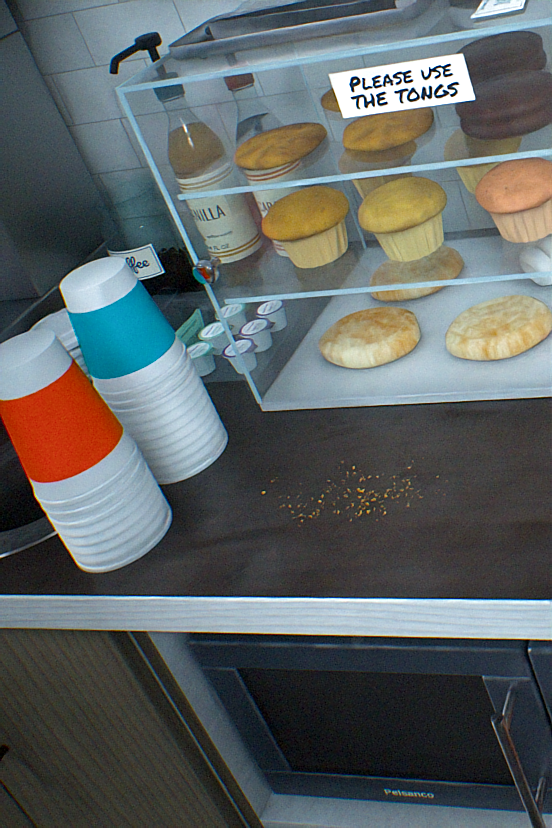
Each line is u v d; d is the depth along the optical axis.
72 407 0.828
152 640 0.946
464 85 0.801
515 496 0.846
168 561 0.872
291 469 0.949
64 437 0.826
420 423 0.967
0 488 1.067
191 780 1.024
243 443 1.004
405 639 0.913
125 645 0.939
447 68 0.796
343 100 0.830
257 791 1.079
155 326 0.931
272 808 1.085
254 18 0.914
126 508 0.870
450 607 0.763
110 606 0.853
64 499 0.842
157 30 1.259
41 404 0.812
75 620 0.875
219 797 1.048
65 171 1.304
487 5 0.824
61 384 0.821
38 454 0.825
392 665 0.921
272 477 0.944
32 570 0.903
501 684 0.902
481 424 0.944
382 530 0.846
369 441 0.960
